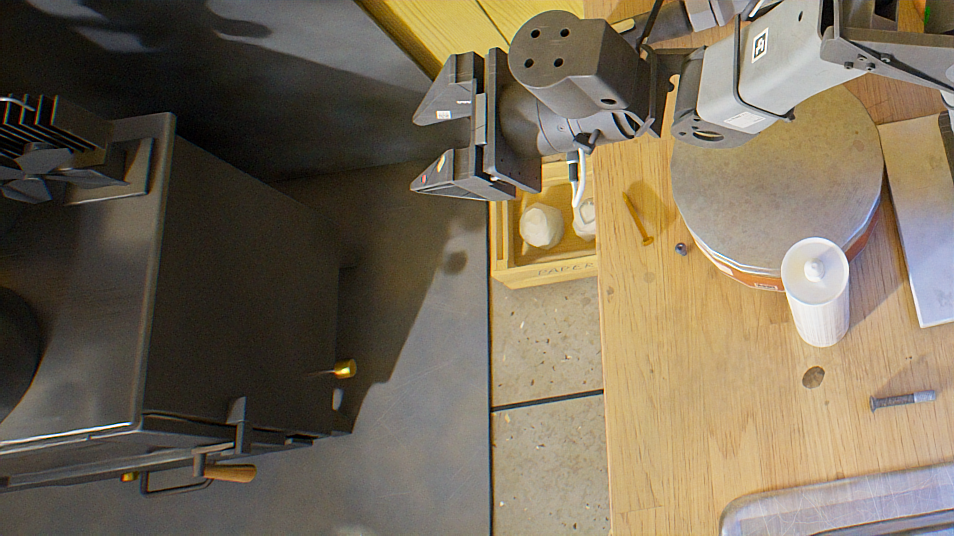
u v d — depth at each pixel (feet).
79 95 4.760
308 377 5.067
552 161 6.270
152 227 3.963
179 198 4.231
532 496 5.504
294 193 6.149
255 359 4.622
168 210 4.147
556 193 6.155
